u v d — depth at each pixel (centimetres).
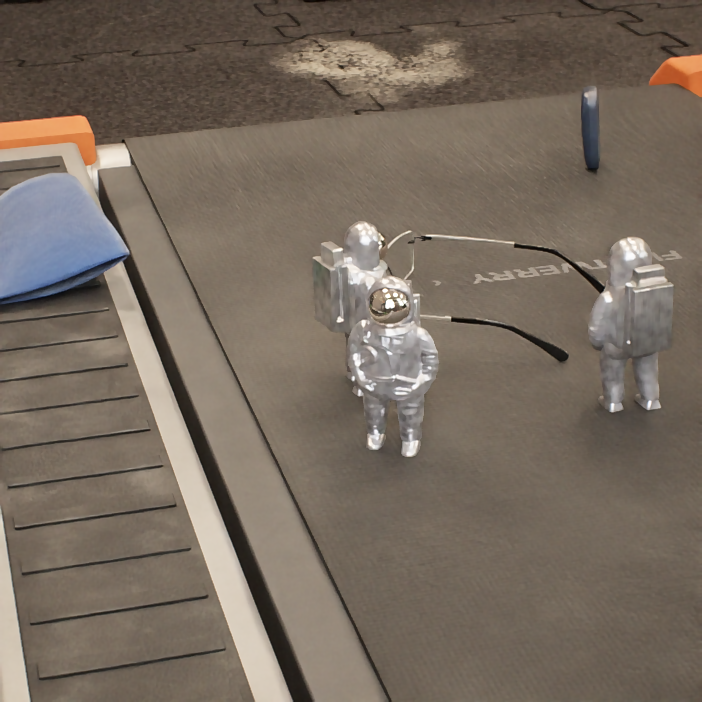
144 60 260.6
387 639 80.0
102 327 110.5
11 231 118.7
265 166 144.6
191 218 133.5
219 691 74.0
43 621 79.2
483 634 80.2
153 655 76.3
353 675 78.4
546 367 106.6
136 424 97.2
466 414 101.1
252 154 147.7
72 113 235.9
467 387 104.4
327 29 274.7
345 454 97.0
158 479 91.6
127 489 90.7
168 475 92.0
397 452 97.0
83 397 100.7
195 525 87.7
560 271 121.1
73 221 117.9
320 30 274.3
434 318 107.7
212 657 76.3
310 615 83.0
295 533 90.1
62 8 294.1
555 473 94.2
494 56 256.4
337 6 289.1
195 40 270.9
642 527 88.6
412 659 78.5
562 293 117.4
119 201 139.2
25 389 102.3
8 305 114.3
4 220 120.2
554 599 82.7
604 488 92.5
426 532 88.8
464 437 98.4
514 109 157.5
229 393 105.8
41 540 86.1
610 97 160.1
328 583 85.6
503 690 76.1
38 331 110.2
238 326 114.0
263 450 98.8
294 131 153.4
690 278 119.1
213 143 150.9
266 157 146.8
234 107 236.1
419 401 95.7
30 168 140.6
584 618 81.1
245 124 228.6
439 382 105.2
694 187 136.4
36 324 111.2
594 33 267.0
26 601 81.0
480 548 87.2
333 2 291.9
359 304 101.6
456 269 122.0
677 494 91.6
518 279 119.9
